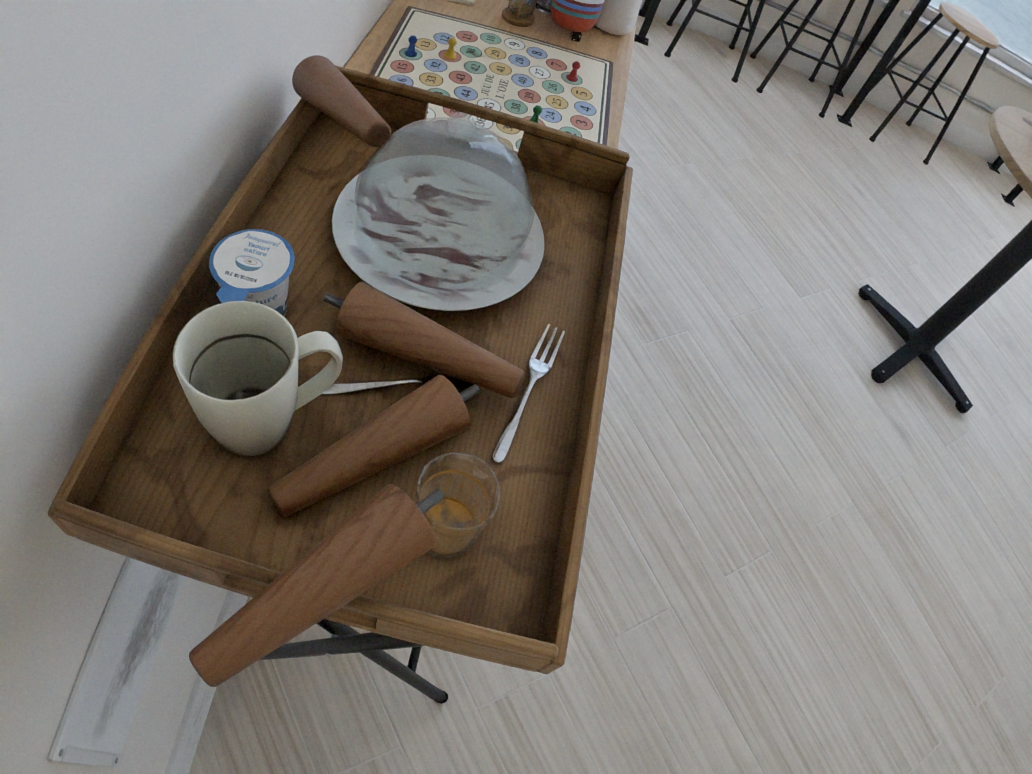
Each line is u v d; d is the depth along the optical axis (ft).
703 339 5.920
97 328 1.547
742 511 5.083
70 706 1.770
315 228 2.105
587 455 1.754
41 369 1.341
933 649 4.832
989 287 5.564
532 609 1.643
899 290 7.109
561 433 1.929
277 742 3.516
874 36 8.503
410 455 1.709
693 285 6.253
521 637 1.415
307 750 3.538
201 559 1.328
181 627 2.830
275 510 1.612
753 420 5.580
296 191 2.169
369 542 1.299
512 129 2.865
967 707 4.623
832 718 4.357
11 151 1.031
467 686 3.954
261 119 2.189
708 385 5.656
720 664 4.397
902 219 7.935
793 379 5.947
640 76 8.057
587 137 2.964
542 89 3.087
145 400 1.668
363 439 1.638
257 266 1.715
